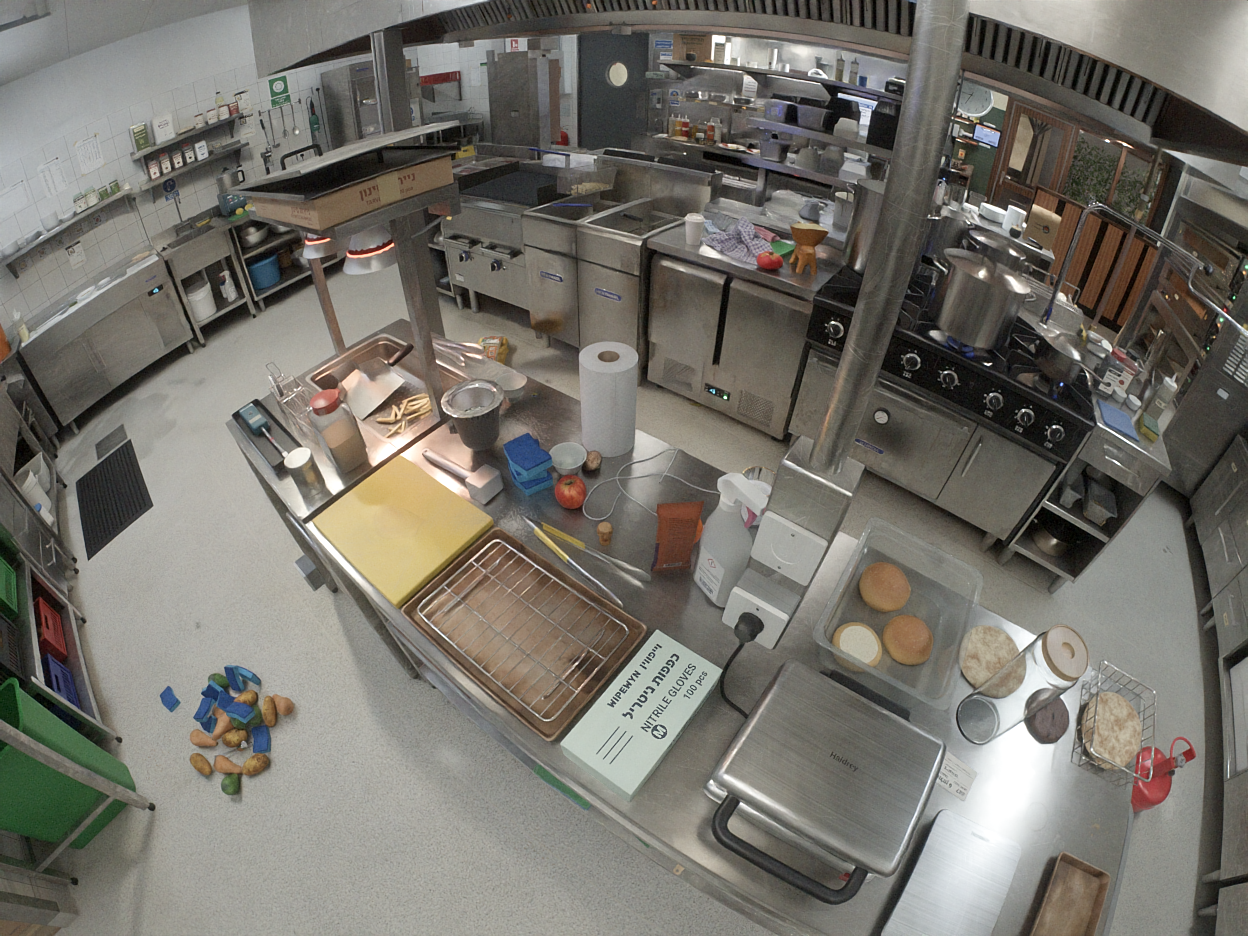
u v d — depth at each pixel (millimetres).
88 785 884
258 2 1741
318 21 1616
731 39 3915
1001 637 837
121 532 2041
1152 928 749
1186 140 861
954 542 2144
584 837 1333
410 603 888
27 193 1809
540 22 2531
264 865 1124
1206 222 1689
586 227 2403
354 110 3471
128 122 2268
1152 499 2340
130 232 2782
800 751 618
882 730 630
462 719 1592
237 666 1568
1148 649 1616
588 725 700
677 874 1105
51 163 1873
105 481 2299
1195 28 315
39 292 2253
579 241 2458
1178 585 1849
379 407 1456
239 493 2286
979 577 1997
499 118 3433
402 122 1834
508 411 1310
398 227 927
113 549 1955
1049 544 1824
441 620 884
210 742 1365
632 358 1071
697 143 4336
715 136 4356
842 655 820
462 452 1200
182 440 2588
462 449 1207
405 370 1611
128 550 1963
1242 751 947
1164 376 2425
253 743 1403
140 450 2521
